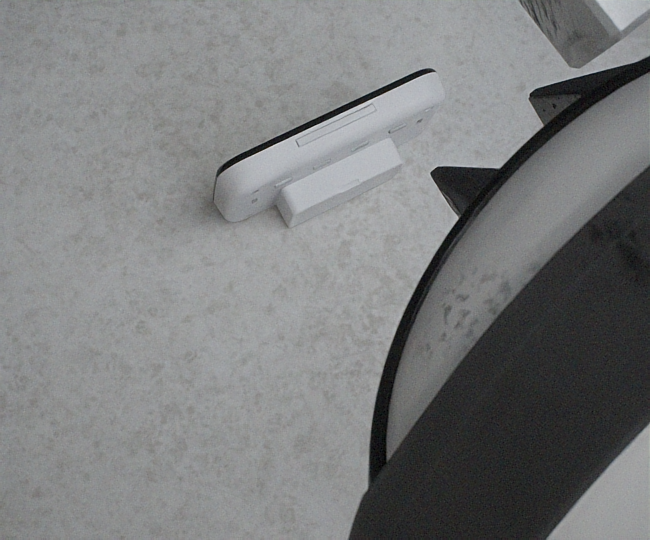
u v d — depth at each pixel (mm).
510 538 112
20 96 765
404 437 133
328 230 728
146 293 714
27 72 771
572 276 114
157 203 736
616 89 143
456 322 132
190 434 682
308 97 763
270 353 699
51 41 780
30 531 662
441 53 774
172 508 666
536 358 114
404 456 123
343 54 774
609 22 251
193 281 716
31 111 761
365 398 689
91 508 667
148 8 788
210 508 666
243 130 754
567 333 113
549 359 113
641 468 105
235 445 679
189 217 732
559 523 110
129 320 708
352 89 764
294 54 774
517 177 143
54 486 671
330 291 713
